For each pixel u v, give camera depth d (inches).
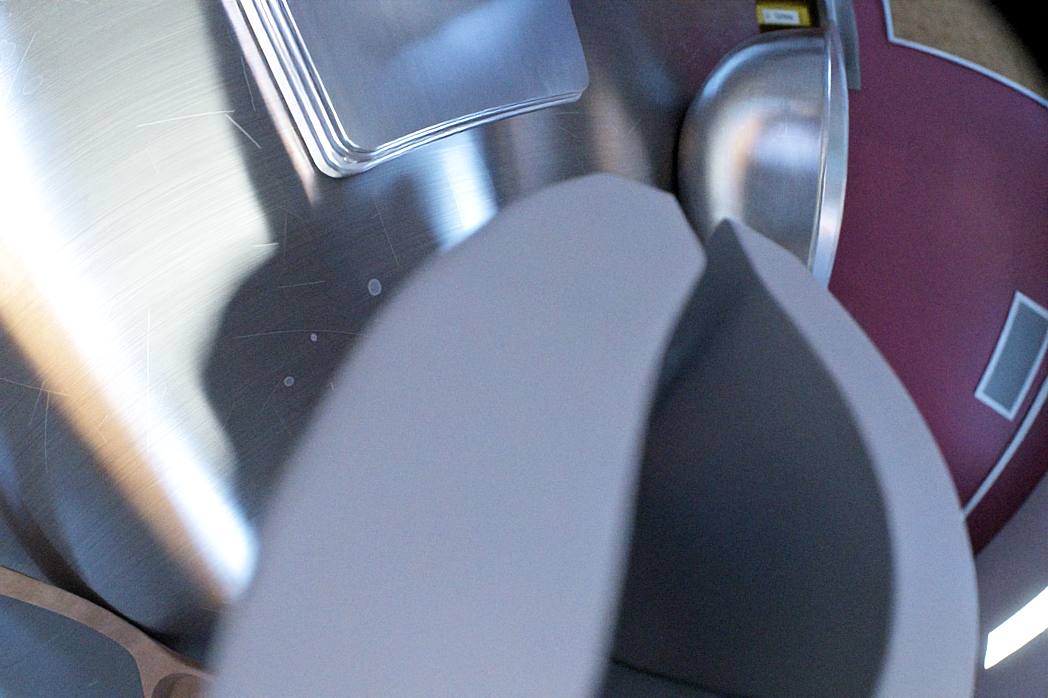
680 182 8.36
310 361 5.08
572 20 3.80
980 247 22.68
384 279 5.25
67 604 3.28
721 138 5.75
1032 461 22.48
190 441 4.33
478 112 3.97
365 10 2.46
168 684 4.64
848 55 23.44
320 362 5.19
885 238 40.39
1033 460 22.19
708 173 6.58
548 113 5.43
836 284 54.77
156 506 4.26
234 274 3.88
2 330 2.00
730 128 5.41
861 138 33.07
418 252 5.38
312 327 4.88
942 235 29.20
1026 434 23.45
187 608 5.12
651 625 2.06
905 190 31.53
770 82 4.17
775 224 5.69
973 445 37.35
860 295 51.15
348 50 2.67
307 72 2.69
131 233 2.80
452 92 3.63
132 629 4.34
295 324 4.70
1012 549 25.54
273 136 3.33
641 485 2.65
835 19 19.82
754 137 5.02
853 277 50.65
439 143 4.67
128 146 2.27
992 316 25.58
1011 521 28.64
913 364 46.33
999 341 25.52
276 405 5.01
